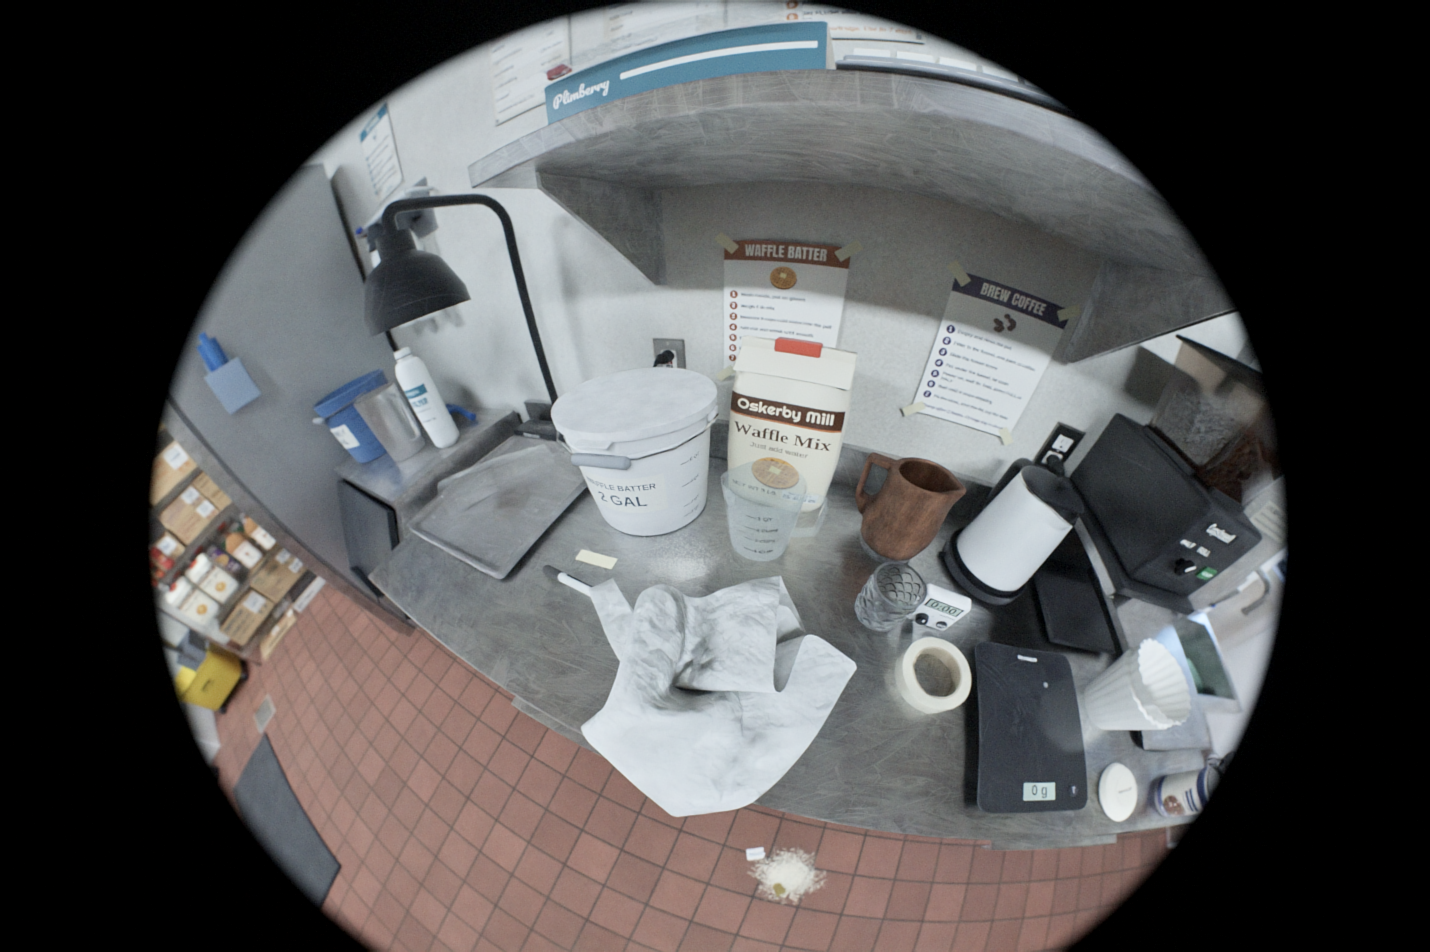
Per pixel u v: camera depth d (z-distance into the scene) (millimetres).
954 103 69
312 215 282
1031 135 63
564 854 713
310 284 396
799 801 286
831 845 752
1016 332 332
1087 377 318
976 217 246
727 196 339
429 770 835
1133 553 254
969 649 403
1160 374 236
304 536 625
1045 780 234
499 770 896
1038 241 227
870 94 84
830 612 463
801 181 291
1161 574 224
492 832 723
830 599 479
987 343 366
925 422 517
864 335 448
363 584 668
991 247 267
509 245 403
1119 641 351
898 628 438
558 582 500
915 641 421
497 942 423
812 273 396
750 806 871
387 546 593
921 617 414
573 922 537
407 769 813
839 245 354
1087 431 374
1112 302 206
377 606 936
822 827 803
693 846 771
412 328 714
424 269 264
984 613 443
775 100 104
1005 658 365
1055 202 127
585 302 547
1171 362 212
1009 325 330
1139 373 259
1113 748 241
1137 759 213
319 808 552
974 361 396
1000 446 481
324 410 506
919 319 393
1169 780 153
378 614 942
